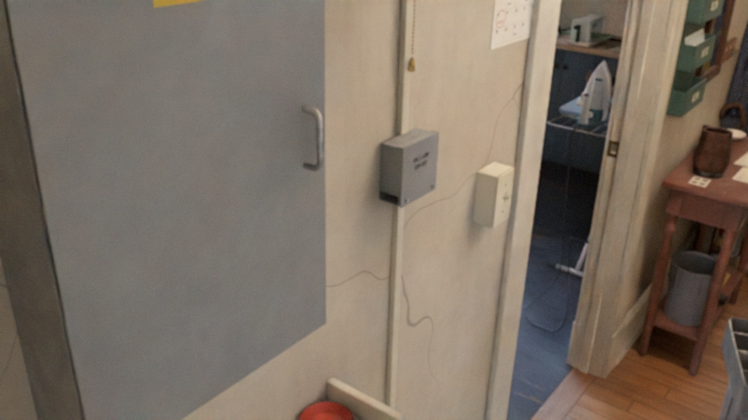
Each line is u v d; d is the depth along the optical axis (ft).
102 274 2.131
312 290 3.022
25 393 2.421
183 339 2.483
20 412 2.425
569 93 15.468
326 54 3.199
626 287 8.894
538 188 15.032
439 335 4.978
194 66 2.195
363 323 4.105
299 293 2.954
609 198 8.419
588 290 8.995
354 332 4.053
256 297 2.739
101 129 1.993
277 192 2.669
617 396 8.975
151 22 2.027
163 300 2.358
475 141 4.604
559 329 10.152
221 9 2.217
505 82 4.718
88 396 2.213
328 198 3.508
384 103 3.668
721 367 9.555
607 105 9.781
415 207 4.217
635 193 8.213
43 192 1.902
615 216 8.407
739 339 4.801
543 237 12.967
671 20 7.363
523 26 4.687
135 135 2.091
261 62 2.419
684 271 9.116
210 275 2.504
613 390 9.080
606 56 14.538
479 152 4.693
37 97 1.815
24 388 2.413
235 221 2.531
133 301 2.256
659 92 7.680
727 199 8.232
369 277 4.019
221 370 2.691
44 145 1.867
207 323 2.559
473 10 4.129
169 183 2.243
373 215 3.876
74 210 1.994
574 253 12.435
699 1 7.733
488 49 4.404
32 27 1.754
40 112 1.833
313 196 2.851
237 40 2.306
